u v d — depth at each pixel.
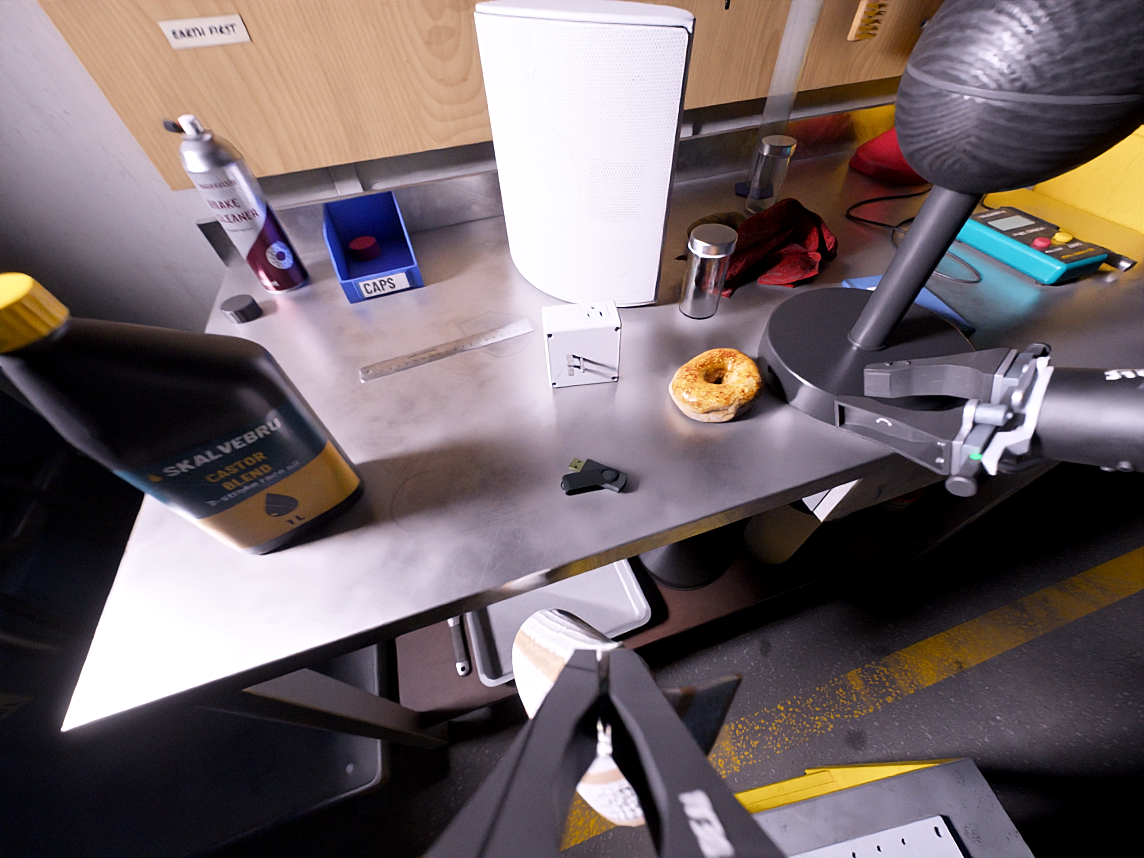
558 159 0.442
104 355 0.226
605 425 0.437
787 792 0.768
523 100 0.423
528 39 0.381
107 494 1.024
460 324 0.557
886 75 0.829
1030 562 1.142
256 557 0.362
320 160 0.653
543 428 0.438
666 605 0.903
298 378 0.504
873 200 0.725
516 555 0.353
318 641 0.317
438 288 0.614
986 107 0.248
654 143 0.410
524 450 0.422
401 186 0.677
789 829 0.494
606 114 0.396
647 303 0.552
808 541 0.979
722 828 0.096
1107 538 1.174
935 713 0.943
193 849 0.782
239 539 0.337
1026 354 0.300
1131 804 0.837
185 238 0.704
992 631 1.040
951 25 0.253
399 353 0.525
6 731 0.750
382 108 0.631
